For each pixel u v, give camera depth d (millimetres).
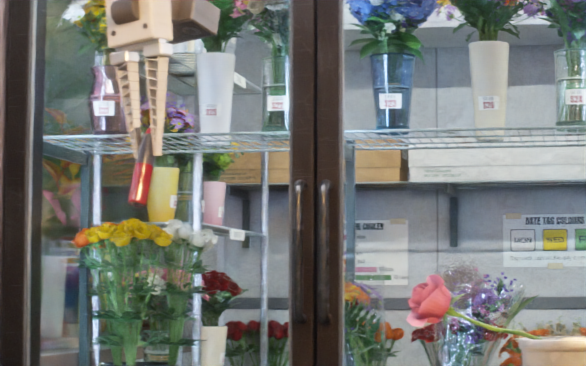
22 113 3417
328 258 3193
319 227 3199
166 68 1488
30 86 3426
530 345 1529
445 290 1528
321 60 3300
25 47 3435
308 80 3300
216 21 1563
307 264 3252
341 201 3259
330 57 3297
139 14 1483
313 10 3317
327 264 3187
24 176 3399
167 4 1498
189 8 1534
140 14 1483
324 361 3219
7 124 3421
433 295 1517
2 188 3449
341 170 3267
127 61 1501
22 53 3435
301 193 3215
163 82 1484
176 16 1537
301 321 3198
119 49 1511
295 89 3303
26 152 3409
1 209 3441
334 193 3259
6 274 3378
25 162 3404
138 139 1495
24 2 3449
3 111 3468
